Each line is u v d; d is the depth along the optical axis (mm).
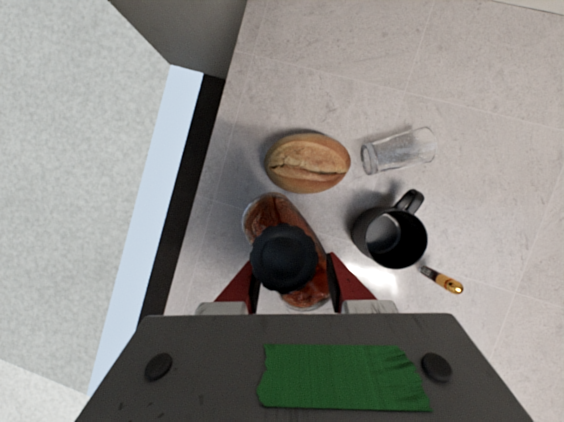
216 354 58
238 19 709
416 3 366
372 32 375
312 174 320
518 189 363
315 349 57
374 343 58
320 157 316
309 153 315
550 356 368
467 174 369
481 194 369
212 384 51
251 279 107
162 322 67
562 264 361
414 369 52
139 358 58
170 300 431
